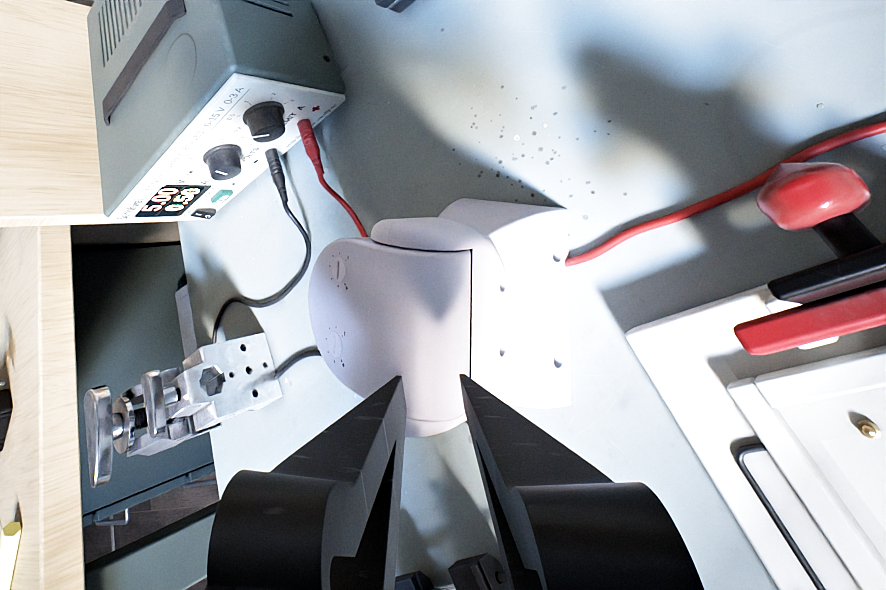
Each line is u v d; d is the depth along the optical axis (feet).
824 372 0.465
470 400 0.401
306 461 0.336
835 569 0.460
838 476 0.466
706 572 0.563
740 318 0.533
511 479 0.291
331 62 1.094
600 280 0.682
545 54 0.783
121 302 4.024
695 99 0.630
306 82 0.994
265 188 1.289
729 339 0.537
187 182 1.175
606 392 0.659
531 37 0.804
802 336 0.387
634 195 0.666
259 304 1.224
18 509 1.256
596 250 0.681
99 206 1.416
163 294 4.278
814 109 0.548
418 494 0.845
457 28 0.912
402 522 0.861
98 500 3.245
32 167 1.358
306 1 1.188
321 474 0.319
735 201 0.587
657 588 0.207
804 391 0.473
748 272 0.570
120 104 1.254
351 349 0.596
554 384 0.676
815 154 0.536
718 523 0.561
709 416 0.541
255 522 0.261
